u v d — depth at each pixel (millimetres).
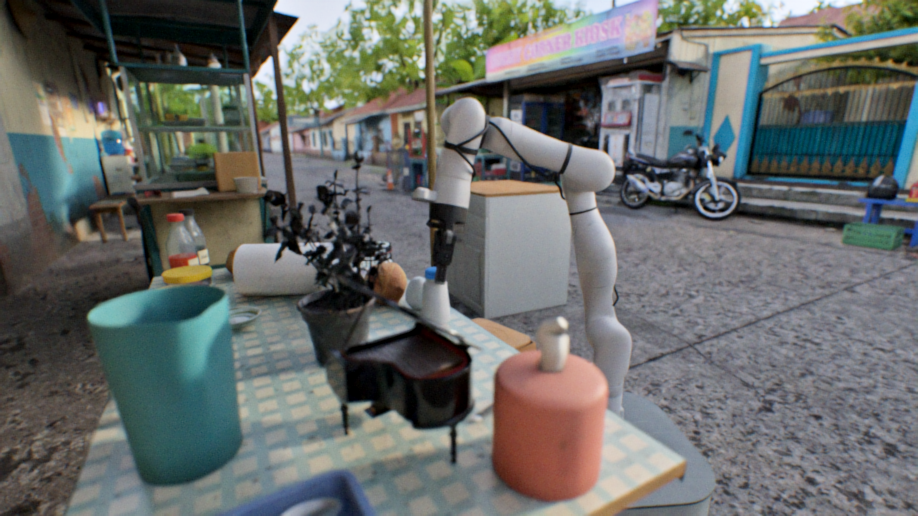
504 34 17851
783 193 6444
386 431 556
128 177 6927
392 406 486
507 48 10492
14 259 3453
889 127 6224
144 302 508
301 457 511
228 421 497
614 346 1059
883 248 4360
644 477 475
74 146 5565
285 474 485
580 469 439
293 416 589
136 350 418
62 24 5893
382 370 486
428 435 547
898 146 6172
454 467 493
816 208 5704
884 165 6329
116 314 481
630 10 7465
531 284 2838
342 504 439
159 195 2190
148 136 2759
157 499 453
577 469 437
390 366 479
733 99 7803
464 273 2973
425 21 1789
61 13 5375
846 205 5793
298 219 669
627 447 522
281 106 4894
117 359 422
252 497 454
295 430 560
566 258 2905
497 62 10886
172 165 3020
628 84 7583
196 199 2099
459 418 475
